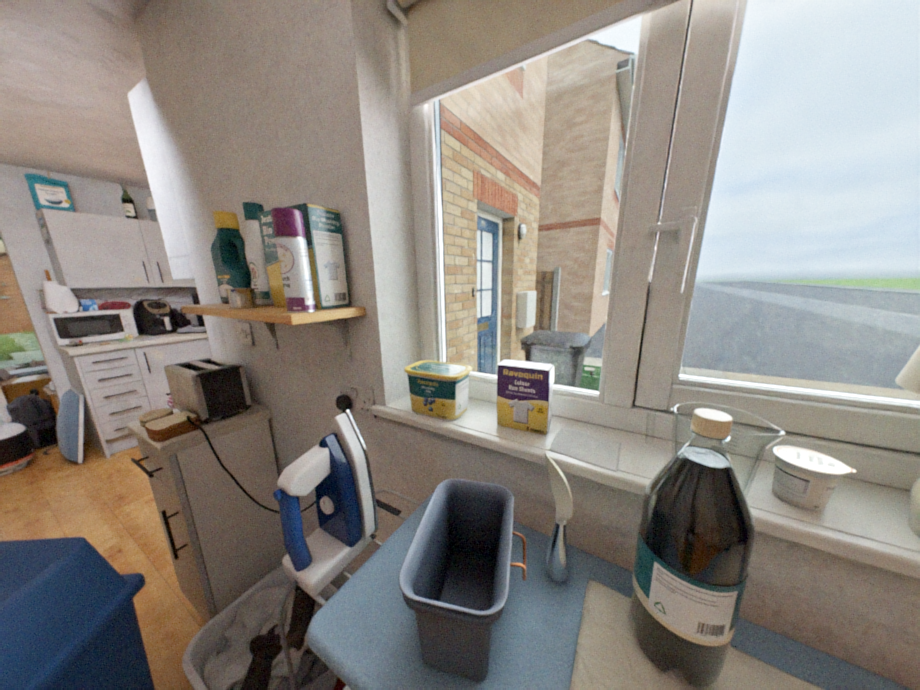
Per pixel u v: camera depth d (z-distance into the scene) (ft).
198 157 3.446
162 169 4.019
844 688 1.223
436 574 1.504
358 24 2.098
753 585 1.553
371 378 2.732
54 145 6.610
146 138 4.062
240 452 3.635
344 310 2.383
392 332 2.684
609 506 1.841
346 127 2.271
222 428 3.449
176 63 3.265
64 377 8.693
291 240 2.014
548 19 1.859
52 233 7.634
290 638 3.216
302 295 2.108
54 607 1.948
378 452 2.907
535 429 2.165
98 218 8.227
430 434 2.494
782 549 1.462
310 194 2.629
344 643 1.388
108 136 6.243
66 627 1.984
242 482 3.692
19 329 29.856
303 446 3.636
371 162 2.301
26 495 6.845
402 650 1.358
